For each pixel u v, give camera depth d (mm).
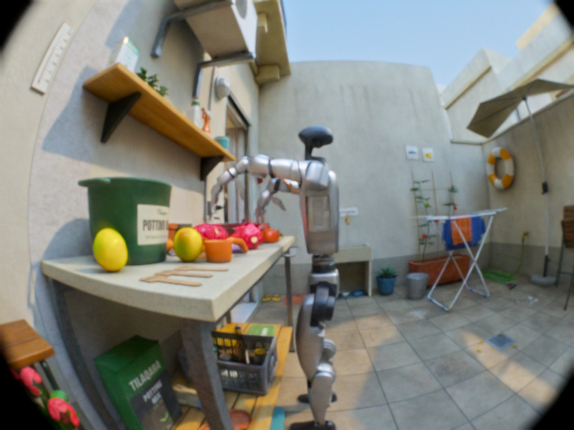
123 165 728
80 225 503
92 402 286
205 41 1125
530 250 1838
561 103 1028
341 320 2033
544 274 1435
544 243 1571
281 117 3223
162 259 532
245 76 2530
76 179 491
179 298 276
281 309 2444
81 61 419
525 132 1831
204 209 1477
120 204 430
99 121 574
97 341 463
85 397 293
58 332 316
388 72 3155
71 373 293
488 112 1957
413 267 2710
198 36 1067
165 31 827
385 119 3100
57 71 332
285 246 1075
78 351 328
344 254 2676
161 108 740
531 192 1853
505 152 2238
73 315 400
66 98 401
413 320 1760
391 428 606
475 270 2788
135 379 407
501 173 2496
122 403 335
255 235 826
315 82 3230
